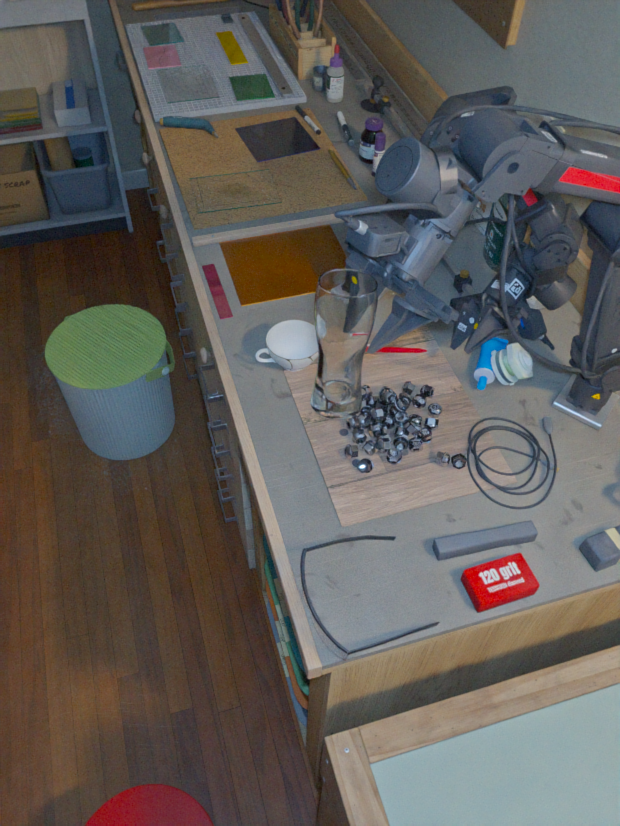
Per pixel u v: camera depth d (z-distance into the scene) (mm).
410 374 1221
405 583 974
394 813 837
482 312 1127
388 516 1042
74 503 2096
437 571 987
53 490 2124
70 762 1647
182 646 1826
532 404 1186
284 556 998
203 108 1783
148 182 3137
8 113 2513
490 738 892
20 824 1565
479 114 726
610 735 897
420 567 990
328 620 939
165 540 2022
